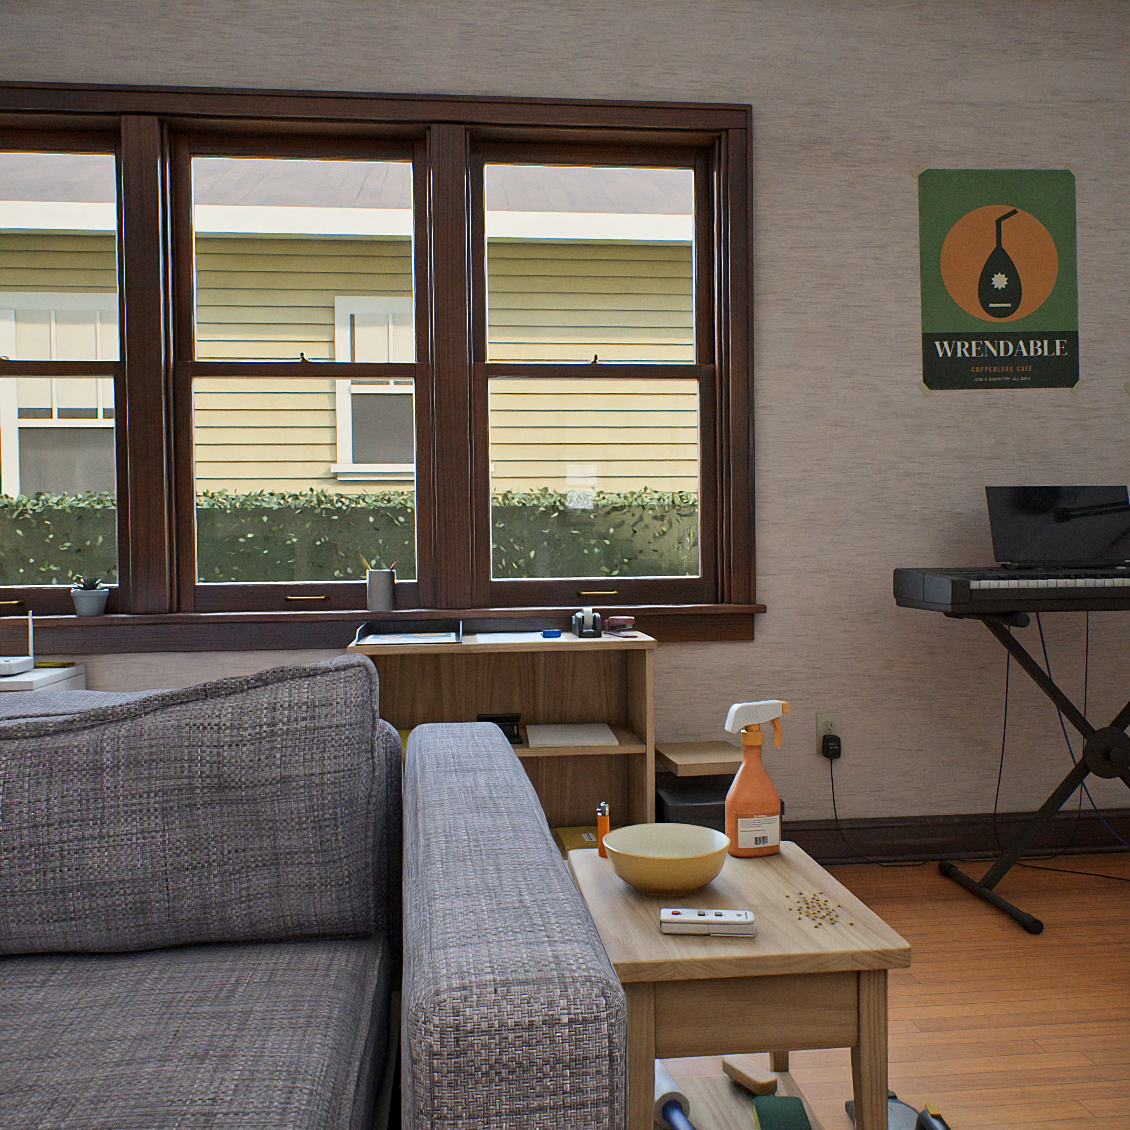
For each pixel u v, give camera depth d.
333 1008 1.052
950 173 2.939
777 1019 1.210
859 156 2.913
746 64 2.876
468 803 1.063
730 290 2.867
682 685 2.895
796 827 2.920
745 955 1.178
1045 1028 1.927
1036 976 2.157
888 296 2.930
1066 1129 1.595
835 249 2.912
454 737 1.398
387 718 2.788
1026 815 2.994
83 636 2.715
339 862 1.198
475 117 2.787
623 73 2.843
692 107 2.838
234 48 2.739
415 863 0.919
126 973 1.144
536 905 0.784
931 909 2.558
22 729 1.168
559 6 2.821
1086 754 2.614
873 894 2.672
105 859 1.154
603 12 2.834
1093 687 3.015
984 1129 1.598
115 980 1.128
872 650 2.947
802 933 1.242
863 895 2.665
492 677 2.814
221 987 1.101
